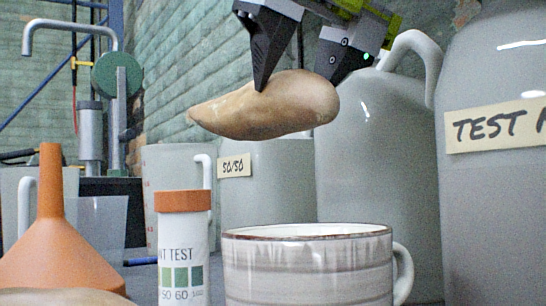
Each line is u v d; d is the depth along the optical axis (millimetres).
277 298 273
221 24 1501
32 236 472
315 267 270
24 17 3556
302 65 1063
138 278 638
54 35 3642
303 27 1057
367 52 432
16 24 3530
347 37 420
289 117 382
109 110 2506
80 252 478
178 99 1899
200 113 480
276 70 1166
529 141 292
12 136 3469
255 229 364
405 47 513
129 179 1219
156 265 751
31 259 454
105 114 3545
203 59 1648
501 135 306
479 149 318
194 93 1721
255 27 391
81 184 1118
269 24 363
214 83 1546
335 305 271
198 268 321
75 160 3639
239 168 654
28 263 451
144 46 2422
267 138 441
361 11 413
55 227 482
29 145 3510
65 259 462
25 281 438
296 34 1055
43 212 486
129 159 2752
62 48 3656
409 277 359
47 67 3600
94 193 1140
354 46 420
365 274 279
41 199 488
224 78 1470
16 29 3527
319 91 364
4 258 467
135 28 2618
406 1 772
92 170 1991
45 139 3558
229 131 452
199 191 323
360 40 422
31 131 3522
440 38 709
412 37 494
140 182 1259
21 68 3523
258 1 355
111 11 2532
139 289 563
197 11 1691
